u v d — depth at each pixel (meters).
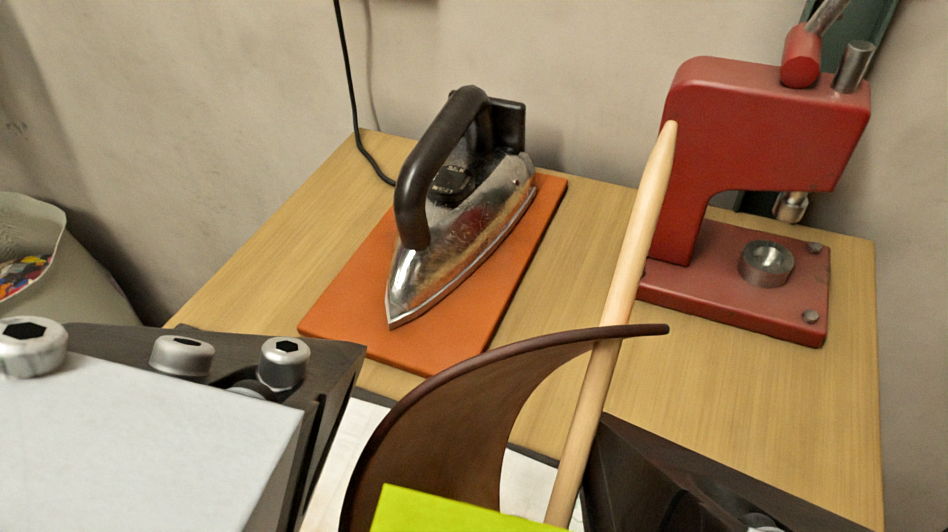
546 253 0.596
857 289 0.552
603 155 0.680
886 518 0.925
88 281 1.196
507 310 0.547
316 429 0.075
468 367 0.092
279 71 0.788
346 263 0.579
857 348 0.508
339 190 0.674
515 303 0.553
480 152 0.597
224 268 0.596
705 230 0.579
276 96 0.821
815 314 0.498
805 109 0.411
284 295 0.568
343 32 0.655
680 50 0.569
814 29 0.418
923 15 0.479
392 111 0.758
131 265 1.371
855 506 0.418
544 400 0.482
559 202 0.643
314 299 0.564
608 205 0.642
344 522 0.097
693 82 0.429
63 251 1.159
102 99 0.982
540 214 0.618
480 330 0.517
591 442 0.104
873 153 0.565
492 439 0.135
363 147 0.722
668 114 0.451
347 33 0.705
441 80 0.697
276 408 0.056
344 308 0.539
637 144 0.654
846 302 0.542
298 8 0.708
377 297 0.547
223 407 0.054
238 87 0.838
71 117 1.053
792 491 0.427
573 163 0.704
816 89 0.413
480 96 0.538
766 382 0.488
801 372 0.493
